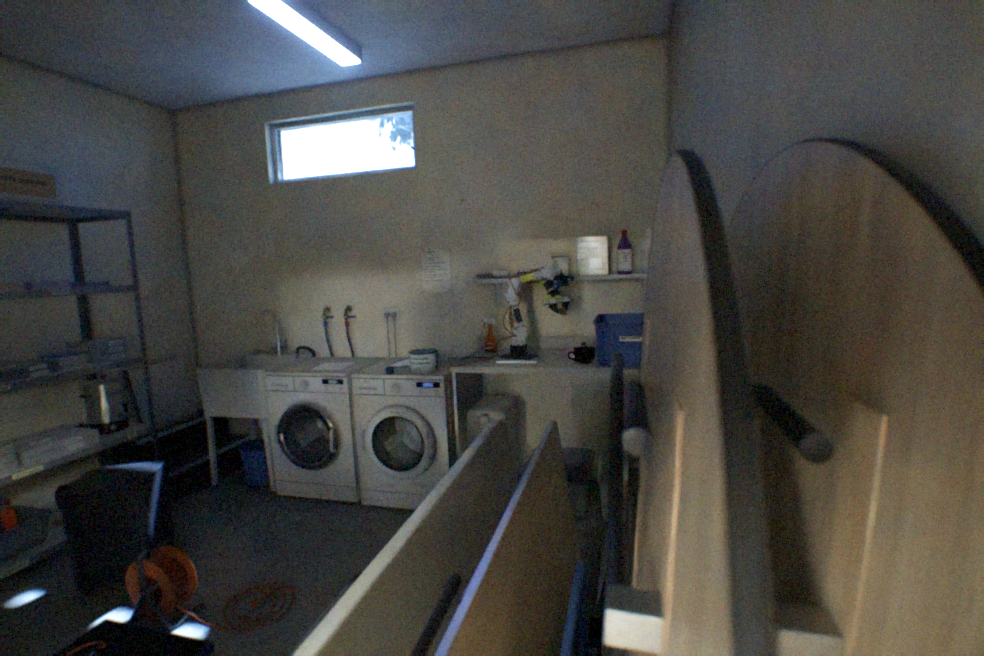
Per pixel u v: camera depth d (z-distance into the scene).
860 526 0.425
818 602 0.512
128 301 3.543
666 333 0.657
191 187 3.943
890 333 0.401
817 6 0.701
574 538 1.726
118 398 3.035
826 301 0.535
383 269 3.608
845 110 0.622
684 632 0.369
